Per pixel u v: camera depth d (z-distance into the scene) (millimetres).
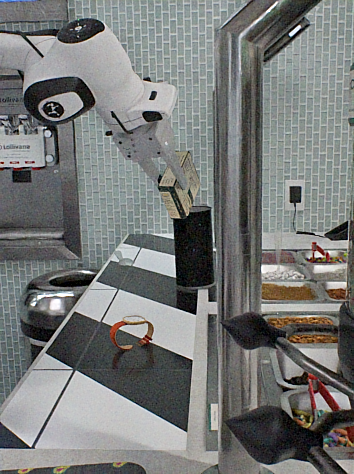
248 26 543
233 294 599
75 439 782
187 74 2072
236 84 555
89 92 891
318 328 446
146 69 2076
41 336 1826
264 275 1571
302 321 1218
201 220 1423
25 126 2419
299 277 1560
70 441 778
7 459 741
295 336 1168
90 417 840
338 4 1998
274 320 1234
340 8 1999
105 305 1348
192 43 2049
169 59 2064
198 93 2084
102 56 856
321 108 2073
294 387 923
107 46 855
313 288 1453
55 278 2015
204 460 730
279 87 2065
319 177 2124
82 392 918
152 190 2167
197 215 1417
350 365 384
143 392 913
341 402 903
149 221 2192
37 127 2338
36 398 901
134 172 2155
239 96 557
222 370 626
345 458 725
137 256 1826
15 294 2281
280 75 2056
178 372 983
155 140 984
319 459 257
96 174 2164
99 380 959
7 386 2366
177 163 1070
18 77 2207
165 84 950
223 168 578
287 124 2090
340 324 397
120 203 2183
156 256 1821
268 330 395
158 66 2071
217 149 583
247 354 613
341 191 2131
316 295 1410
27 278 2264
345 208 2144
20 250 2226
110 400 889
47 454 750
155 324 1216
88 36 839
